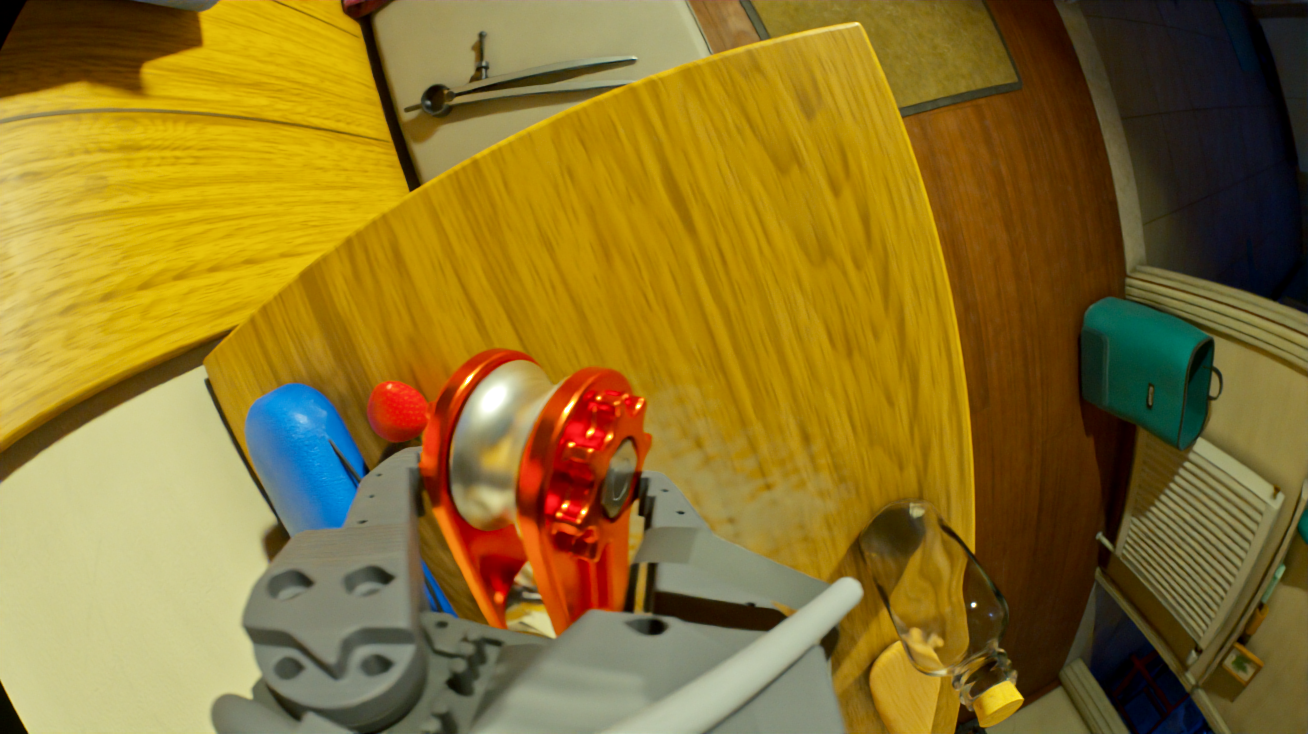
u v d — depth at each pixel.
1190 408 0.658
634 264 0.148
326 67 0.301
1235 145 0.658
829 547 0.183
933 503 0.176
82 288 0.079
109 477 0.090
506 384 0.097
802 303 0.151
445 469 0.087
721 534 0.180
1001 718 0.084
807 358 0.157
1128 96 0.717
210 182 0.173
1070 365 0.978
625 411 0.094
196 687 0.090
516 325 0.155
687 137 0.136
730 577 0.053
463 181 0.140
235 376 0.164
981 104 0.792
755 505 0.175
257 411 0.132
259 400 0.135
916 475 0.172
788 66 0.127
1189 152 0.730
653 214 0.143
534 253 0.148
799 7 0.745
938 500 0.176
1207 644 0.460
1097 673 1.595
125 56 0.074
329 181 0.300
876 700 0.209
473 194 0.141
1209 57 0.554
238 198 0.198
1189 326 0.595
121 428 0.105
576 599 0.098
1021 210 0.863
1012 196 0.855
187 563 0.122
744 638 0.050
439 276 0.150
